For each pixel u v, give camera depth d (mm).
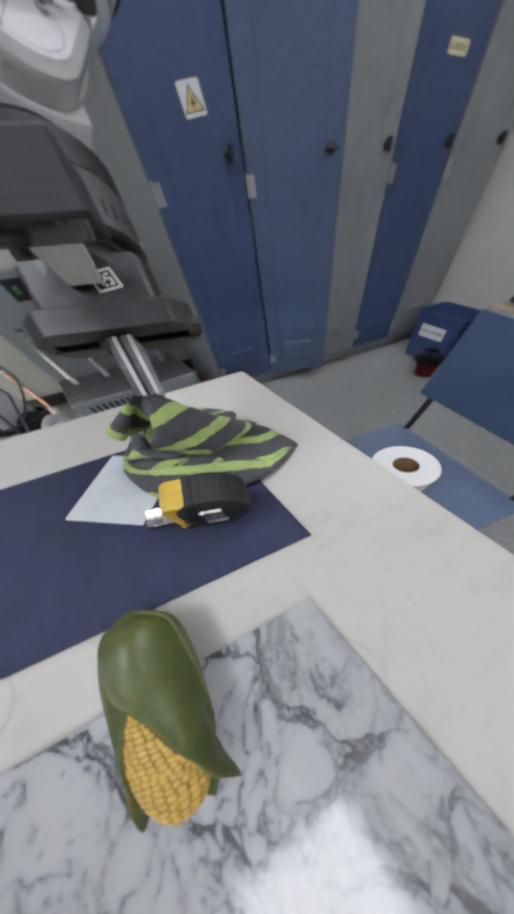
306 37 629
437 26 751
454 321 1443
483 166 1141
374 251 1236
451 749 179
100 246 186
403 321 1747
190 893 146
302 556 267
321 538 279
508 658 209
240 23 604
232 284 1073
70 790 171
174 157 731
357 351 1816
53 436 399
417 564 258
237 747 181
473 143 1047
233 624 231
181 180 772
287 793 167
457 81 870
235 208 879
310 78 681
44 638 227
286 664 209
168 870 151
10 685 209
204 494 229
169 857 153
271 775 172
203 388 466
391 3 683
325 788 168
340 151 802
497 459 1192
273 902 143
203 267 978
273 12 597
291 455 356
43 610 241
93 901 145
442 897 142
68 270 173
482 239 1371
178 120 683
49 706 200
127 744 148
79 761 179
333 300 1360
